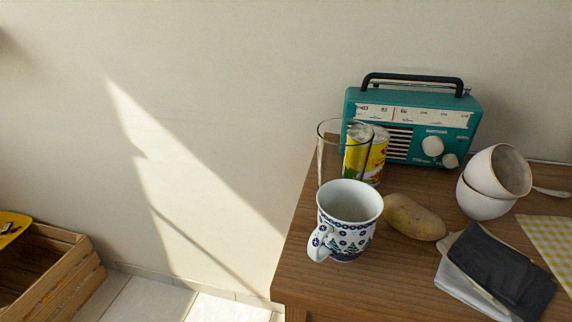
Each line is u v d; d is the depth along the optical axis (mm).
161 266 1346
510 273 411
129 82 835
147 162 995
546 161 642
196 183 990
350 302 392
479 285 394
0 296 1347
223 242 1129
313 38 646
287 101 744
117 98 878
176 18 700
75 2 744
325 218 397
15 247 1501
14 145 1132
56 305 1192
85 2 737
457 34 575
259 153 855
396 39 607
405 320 372
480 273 409
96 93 888
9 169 1231
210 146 887
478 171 456
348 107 584
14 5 794
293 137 796
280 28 653
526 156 668
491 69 593
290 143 809
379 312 381
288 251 459
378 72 586
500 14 542
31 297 1089
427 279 419
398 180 601
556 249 455
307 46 659
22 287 1383
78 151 1055
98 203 1201
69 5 753
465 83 618
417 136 587
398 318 374
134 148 975
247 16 657
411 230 453
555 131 624
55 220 1364
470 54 588
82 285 1306
